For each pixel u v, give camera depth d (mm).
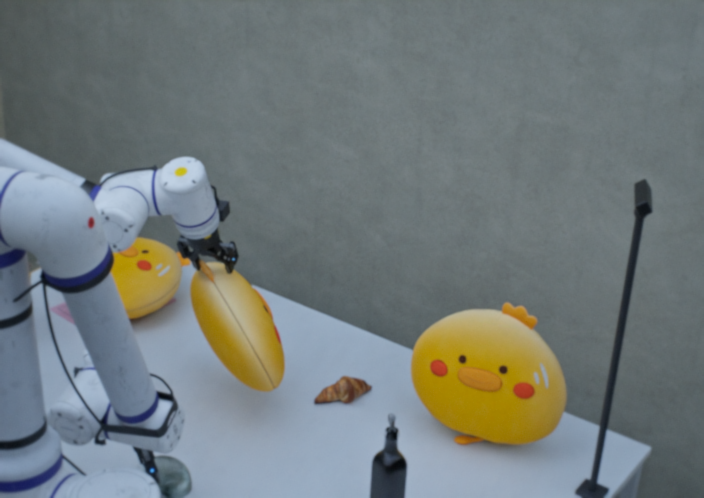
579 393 3111
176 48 3682
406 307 3417
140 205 2231
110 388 1910
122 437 2029
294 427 2619
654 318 2881
